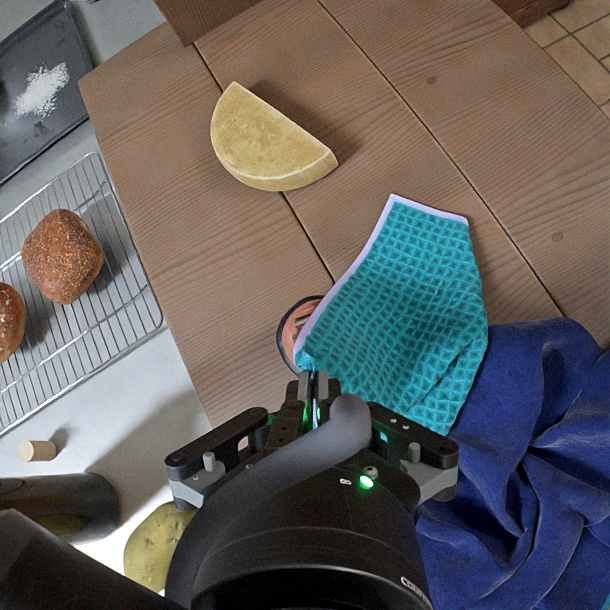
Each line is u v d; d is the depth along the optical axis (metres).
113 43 0.678
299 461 0.081
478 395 0.353
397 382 0.346
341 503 0.137
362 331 0.353
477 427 0.347
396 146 0.432
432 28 0.457
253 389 0.406
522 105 0.414
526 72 0.422
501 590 0.296
